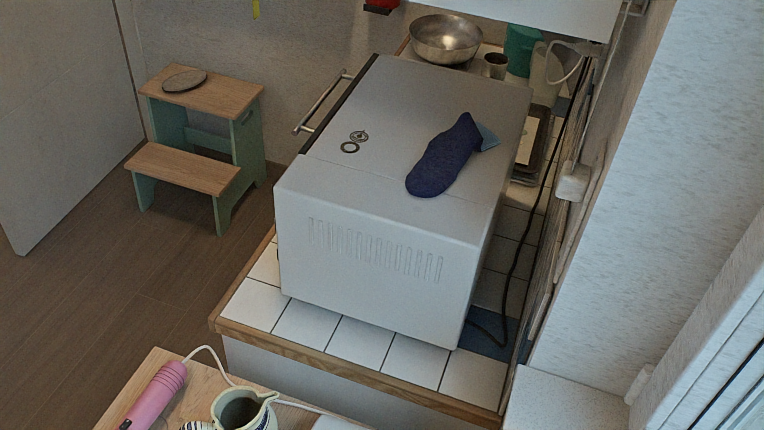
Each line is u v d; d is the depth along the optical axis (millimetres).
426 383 1031
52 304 2094
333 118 1081
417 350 1077
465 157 1004
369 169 986
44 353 1955
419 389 1022
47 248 2273
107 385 1889
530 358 846
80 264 2228
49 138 2200
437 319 1009
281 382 1172
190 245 2326
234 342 1136
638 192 606
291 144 2495
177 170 2281
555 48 1454
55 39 2106
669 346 723
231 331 1098
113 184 2545
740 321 537
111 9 2338
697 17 485
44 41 2061
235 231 2392
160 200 2493
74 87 2256
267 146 2549
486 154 1033
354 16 2029
